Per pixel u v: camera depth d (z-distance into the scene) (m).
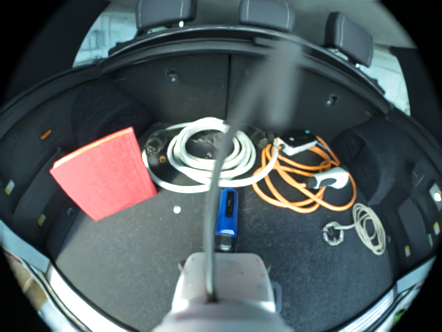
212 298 0.067
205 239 0.087
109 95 0.406
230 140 0.062
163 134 0.478
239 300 0.069
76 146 0.309
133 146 0.227
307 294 0.162
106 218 0.263
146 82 0.450
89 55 1.010
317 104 0.443
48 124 0.166
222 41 0.258
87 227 0.229
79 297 0.087
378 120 0.324
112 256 0.199
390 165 0.253
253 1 0.186
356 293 0.119
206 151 0.497
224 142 0.065
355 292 0.123
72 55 0.168
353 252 0.207
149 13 0.204
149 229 0.265
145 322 0.114
